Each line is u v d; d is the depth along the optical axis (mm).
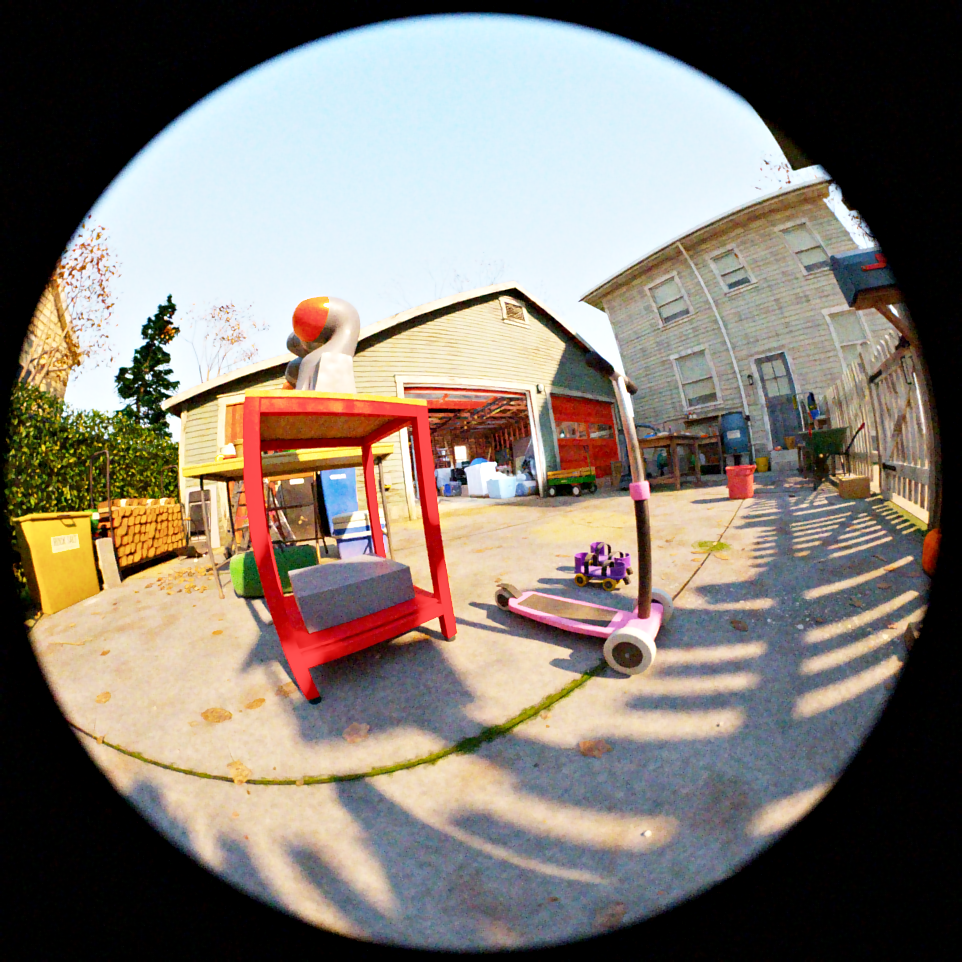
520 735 326
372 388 3589
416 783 226
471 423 10293
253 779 136
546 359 5191
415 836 123
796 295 1492
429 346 4014
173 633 467
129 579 778
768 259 1668
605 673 443
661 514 1845
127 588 636
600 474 5945
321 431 758
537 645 617
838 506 564
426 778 238
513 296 4926
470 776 243
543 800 179
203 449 2398
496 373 4579
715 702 231
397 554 1833
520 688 460
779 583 431
